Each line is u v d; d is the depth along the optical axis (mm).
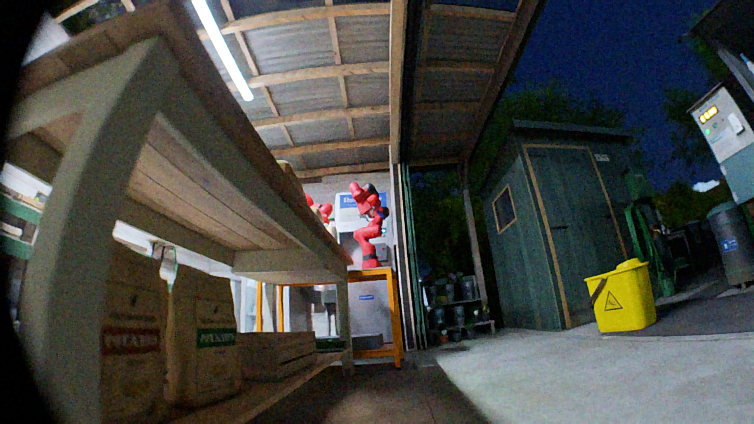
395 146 2845
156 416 251
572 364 1105
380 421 775
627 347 1097
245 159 548
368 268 1865
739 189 1287
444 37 2251
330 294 2935
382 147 3773
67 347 102
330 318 3102
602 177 2923
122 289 262
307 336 954
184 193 630
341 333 1597
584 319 2217
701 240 3986
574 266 2411
